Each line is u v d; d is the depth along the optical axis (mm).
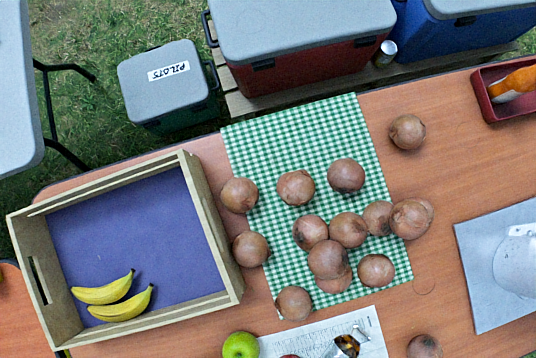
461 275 700
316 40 813
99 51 1501
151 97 1178
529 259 592
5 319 695
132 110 1175
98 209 702
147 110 1175
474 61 1339
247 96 1150
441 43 1025
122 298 689
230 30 812
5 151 723
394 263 702
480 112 725
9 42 743
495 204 711
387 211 642
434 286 699
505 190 713
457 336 691
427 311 695
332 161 717
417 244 706
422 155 719
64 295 666
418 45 1004
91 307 663
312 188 653
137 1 1519
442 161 718
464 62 1338
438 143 720
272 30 811
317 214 710
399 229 597
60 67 1184
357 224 623
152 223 700
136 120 1174
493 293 686
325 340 692
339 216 643
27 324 694
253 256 632
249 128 722
